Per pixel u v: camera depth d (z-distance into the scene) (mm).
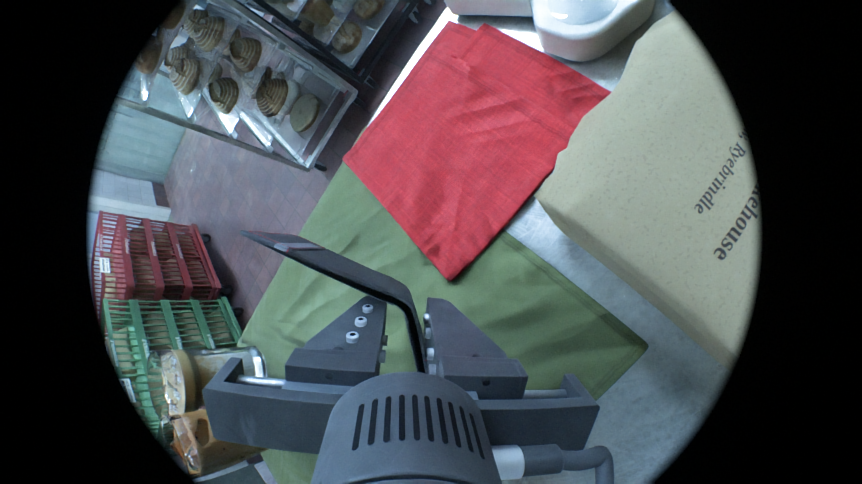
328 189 385
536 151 254
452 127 300
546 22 231
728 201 107
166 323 1446
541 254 246
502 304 255
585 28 214
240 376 110
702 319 112
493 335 255
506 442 105
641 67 139
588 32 213
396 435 71
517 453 91
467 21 314
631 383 200
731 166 106
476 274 271
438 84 316
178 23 879
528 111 262
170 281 1722
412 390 87
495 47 290
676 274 118
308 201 1785
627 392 200
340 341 135
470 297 271
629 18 206
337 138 1732
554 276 237
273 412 96
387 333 310
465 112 295
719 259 107
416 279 302
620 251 132
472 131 288
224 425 97
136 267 1624
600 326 215
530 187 248
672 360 188
